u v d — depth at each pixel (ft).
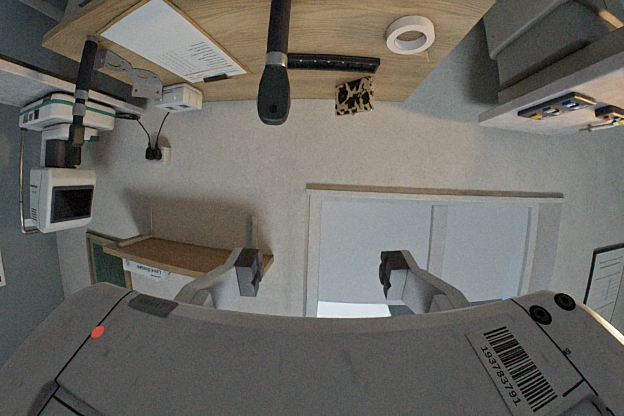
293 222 2.518
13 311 1.812
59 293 2.968
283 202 2.531
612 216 1.941
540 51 1.191
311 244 2.924
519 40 1.407
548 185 2.152
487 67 2.258
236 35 1.263
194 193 2.660
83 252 2.956
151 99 2.752
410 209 2.861
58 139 1.701
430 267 2.752
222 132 2.618
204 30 1.184
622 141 1.896
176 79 1.868
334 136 2.469
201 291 0.241
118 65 1.447
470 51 2.283
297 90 2.198
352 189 2.446
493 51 1.743
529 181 2.193
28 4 1.795
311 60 1.490
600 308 1.883
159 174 2.725
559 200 2.062
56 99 1.377
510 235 2.680
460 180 2.309
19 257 2.171
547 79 1.250
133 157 2.784
